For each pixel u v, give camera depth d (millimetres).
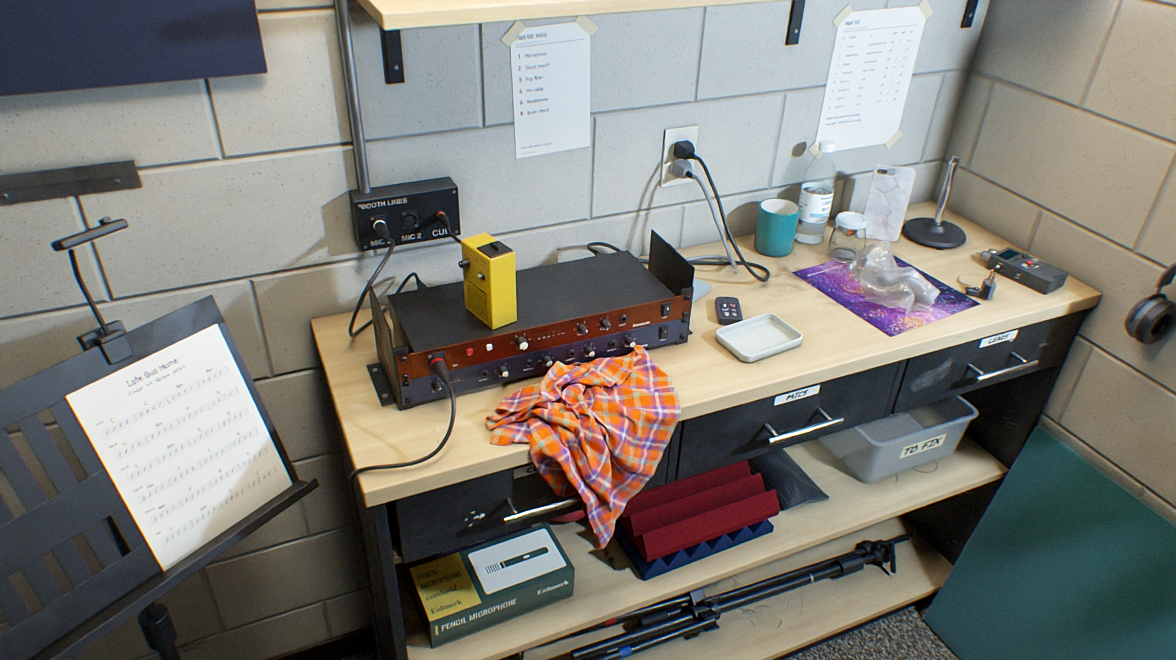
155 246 1257
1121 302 1552
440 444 1120
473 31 1283
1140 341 1456
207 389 1190
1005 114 1698
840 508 1737
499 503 1224
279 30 1170
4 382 1272
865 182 1805
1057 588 1729
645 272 1399
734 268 1563
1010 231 1745
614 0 1087
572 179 1496
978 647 1905
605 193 1542
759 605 1962
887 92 1694
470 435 1186
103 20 1049
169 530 1152
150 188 1211
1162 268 1469
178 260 1283
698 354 1371
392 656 1412
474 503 1203
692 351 1378
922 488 1794
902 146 1793
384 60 1251
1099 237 1566
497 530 1254
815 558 2087
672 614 1881
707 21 1440
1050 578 1742
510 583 1451
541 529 1558
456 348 1205
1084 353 1645
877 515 1723
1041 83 1610
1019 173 1696
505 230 1495
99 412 1081
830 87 1626
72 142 1138
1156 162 1441
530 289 1342
